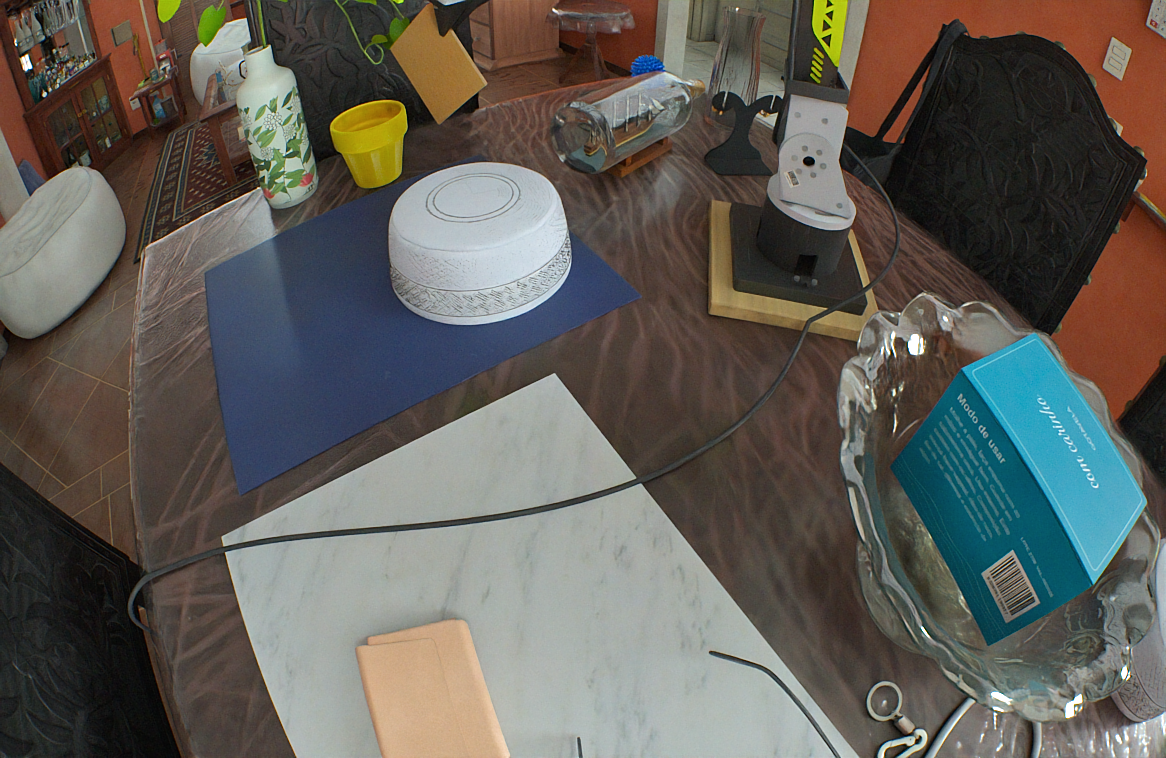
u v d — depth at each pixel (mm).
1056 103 513
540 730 292
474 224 470
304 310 517
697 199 650
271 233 611
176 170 2431
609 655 325
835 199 452
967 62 626
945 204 796
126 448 1263
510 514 384
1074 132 506
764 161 730
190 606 320
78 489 1150
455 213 480
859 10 1474
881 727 281
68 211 1506
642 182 670
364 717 288
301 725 277
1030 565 207
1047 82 509
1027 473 208
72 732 242
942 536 280
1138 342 1034
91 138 2454
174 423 425
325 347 485
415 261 469
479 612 341
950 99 692
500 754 271
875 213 666
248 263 571
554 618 341
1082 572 170
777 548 374
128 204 2254
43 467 1178
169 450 406
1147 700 205
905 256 607
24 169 1727
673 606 346
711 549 375
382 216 619
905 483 310
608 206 631
